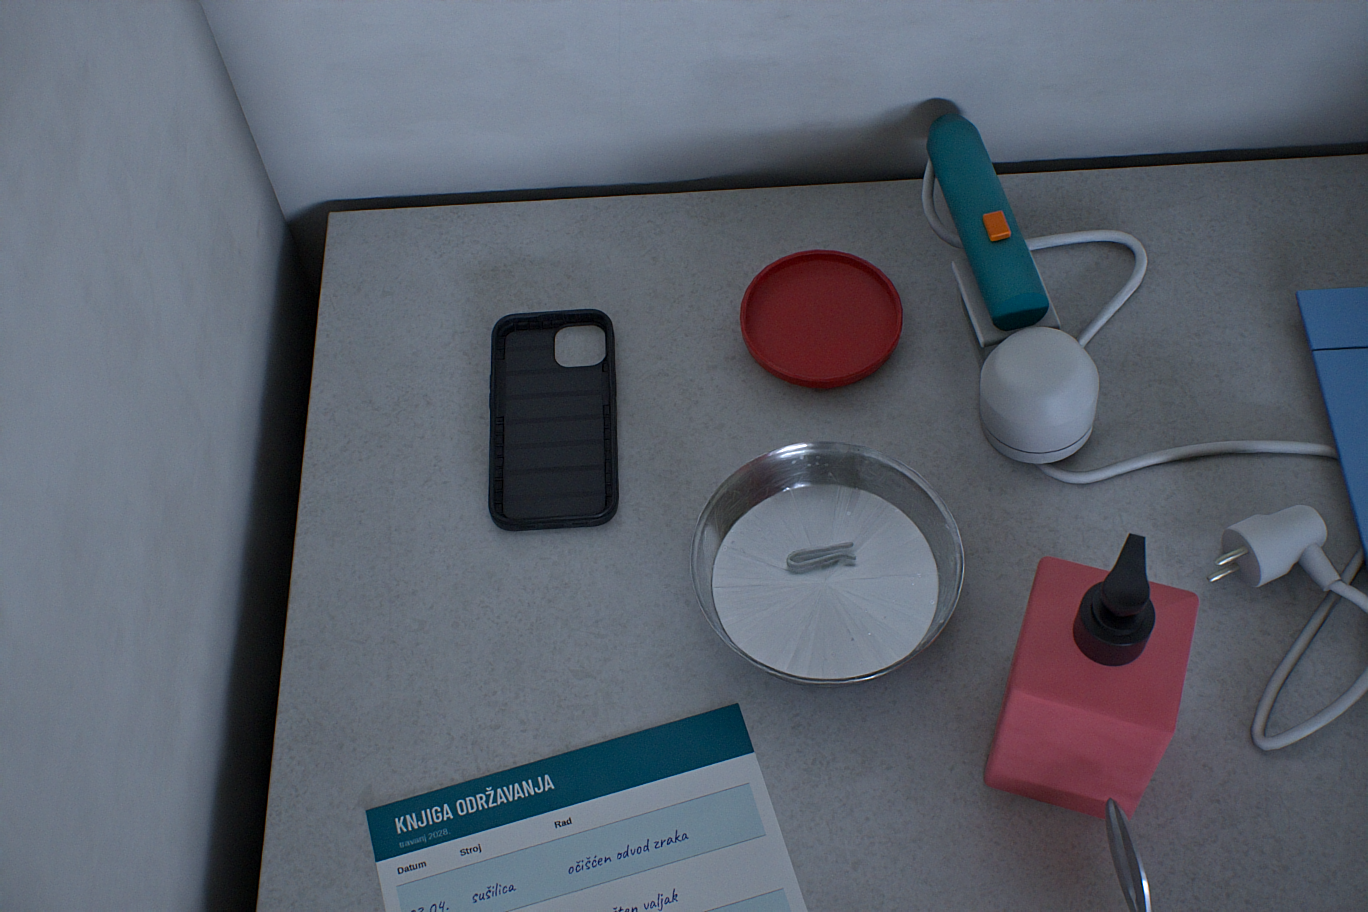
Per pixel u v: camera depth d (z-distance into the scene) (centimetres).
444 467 103.4
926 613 95.1
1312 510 94.9
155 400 88.7
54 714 73.8
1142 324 105.6
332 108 107.7
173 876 87.9
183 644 91.3
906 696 93.9
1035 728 82.6
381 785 93.1
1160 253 108.3
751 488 98.3
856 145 111.6
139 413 86.2
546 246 111.6
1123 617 77.9
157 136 91.1
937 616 94.0
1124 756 82.1
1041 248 109.1
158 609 87.6
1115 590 76.4
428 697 95.6
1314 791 89.7
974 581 97.3
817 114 109.1
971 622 95.9
